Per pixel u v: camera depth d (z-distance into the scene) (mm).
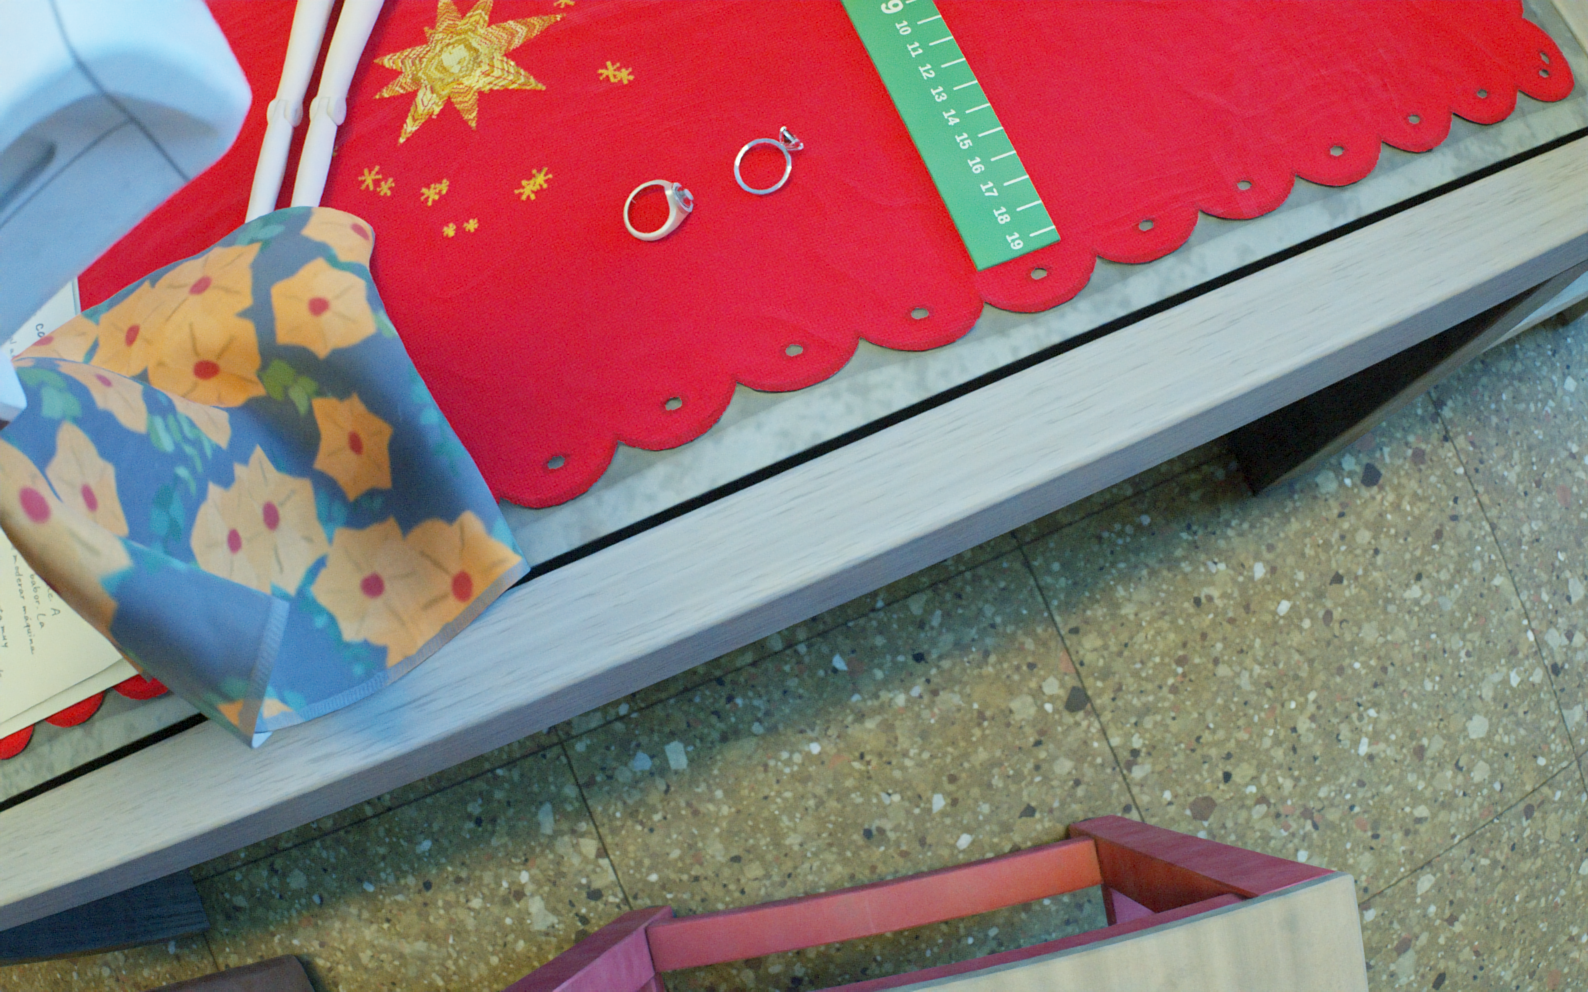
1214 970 417
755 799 943
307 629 359
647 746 954
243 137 416
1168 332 386
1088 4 413
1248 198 394
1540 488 969
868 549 375
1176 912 461
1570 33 410
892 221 396
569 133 408
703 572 375
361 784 397
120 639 238
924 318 388
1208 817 925
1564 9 413
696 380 386
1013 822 932
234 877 938
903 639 965
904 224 396
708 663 967
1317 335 385
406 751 368
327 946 924
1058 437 380
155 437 302
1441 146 399
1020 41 410
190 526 315
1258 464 941
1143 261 390
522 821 944
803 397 386
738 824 939
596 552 381
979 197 394
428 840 943
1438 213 393
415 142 410
